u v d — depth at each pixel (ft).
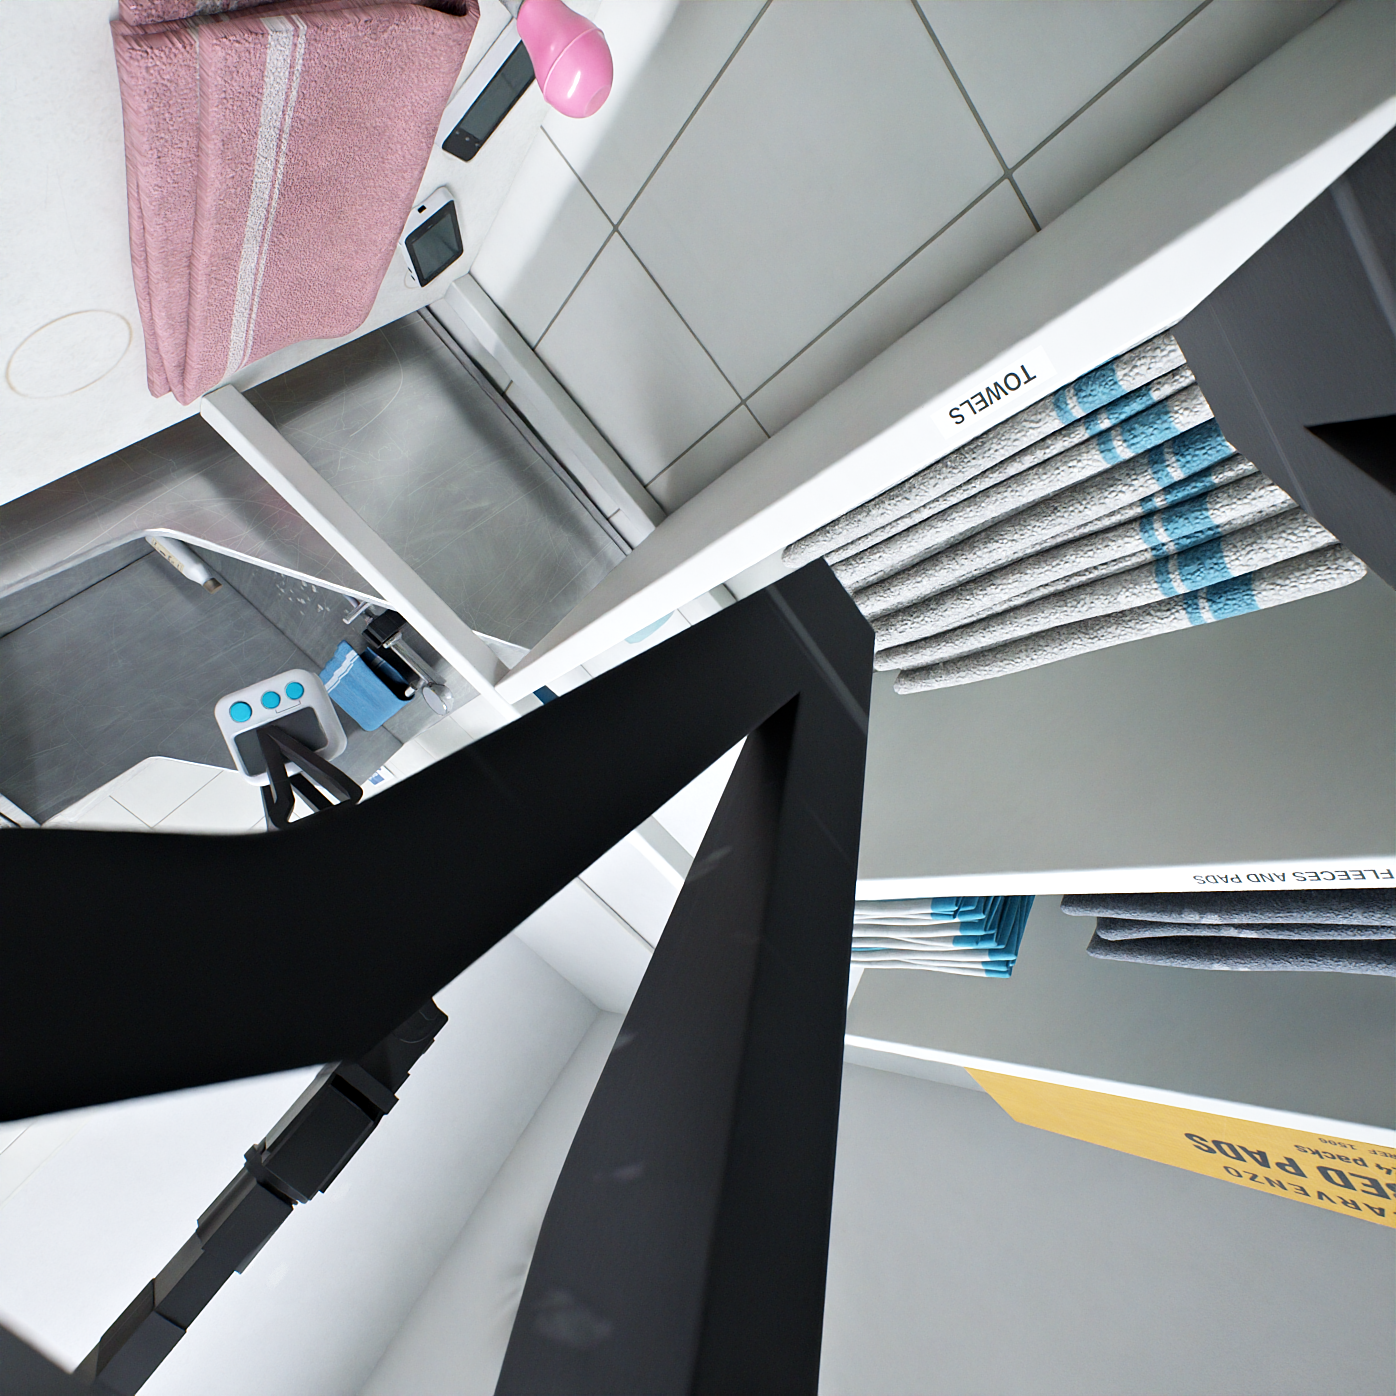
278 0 1.152
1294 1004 1.894
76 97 1.068
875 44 1.648
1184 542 1.058
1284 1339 3.423
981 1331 4.242
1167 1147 2.351
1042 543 1.182
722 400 2.477
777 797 0.183
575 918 7.555
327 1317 7.362
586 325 2.545
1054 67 1.530
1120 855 1.477
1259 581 1.032
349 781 1.517
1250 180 0.739
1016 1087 2.639
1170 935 1.642
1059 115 1.576
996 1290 4.346
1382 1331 3.244
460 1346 6.912
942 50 1.599
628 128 2.034
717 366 2.399
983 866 1.713
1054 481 1.049
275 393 2.395
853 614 0.241
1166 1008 2.102
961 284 1.887
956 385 0.983
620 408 2.719
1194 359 0.173
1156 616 1.140
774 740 0.199
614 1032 9.237
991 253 1.808
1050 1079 2.225
